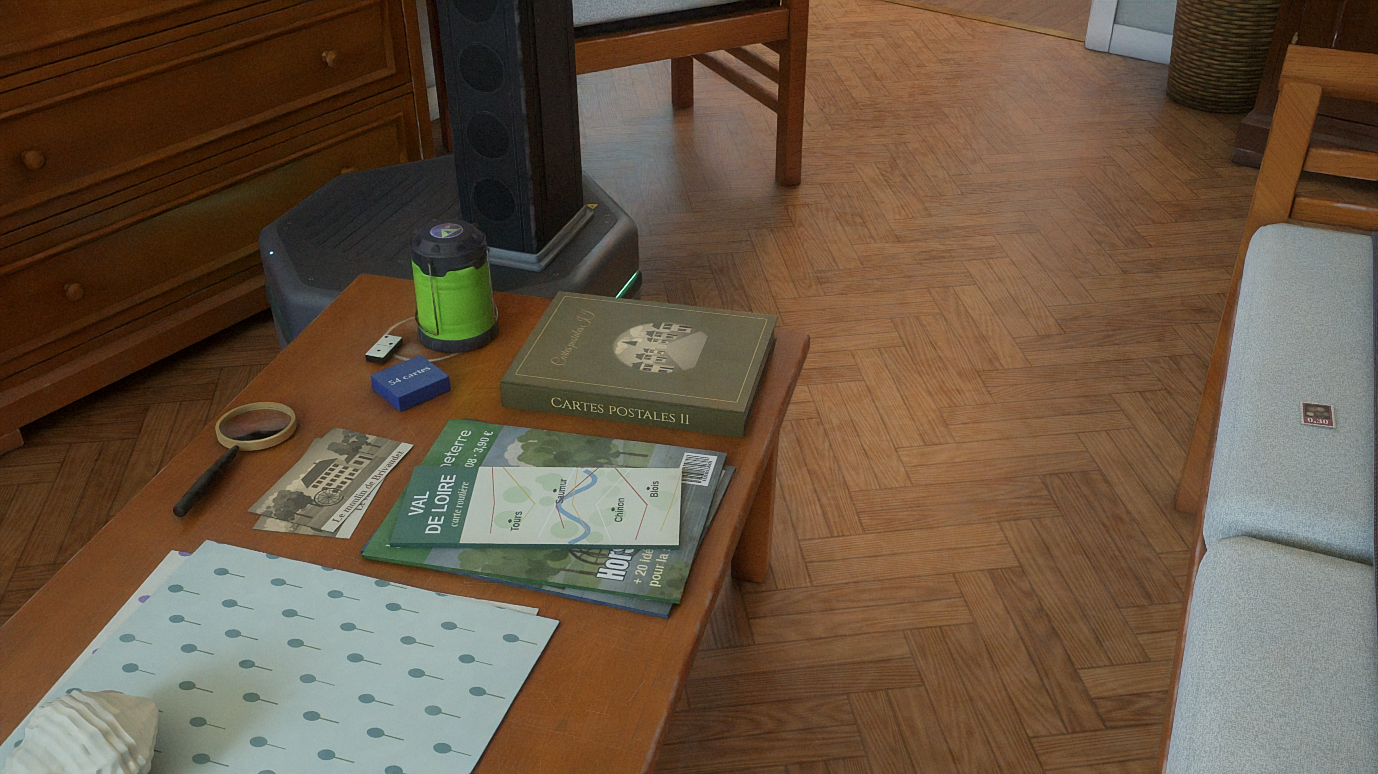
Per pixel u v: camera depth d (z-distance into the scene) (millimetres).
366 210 1869
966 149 2675
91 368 1858
